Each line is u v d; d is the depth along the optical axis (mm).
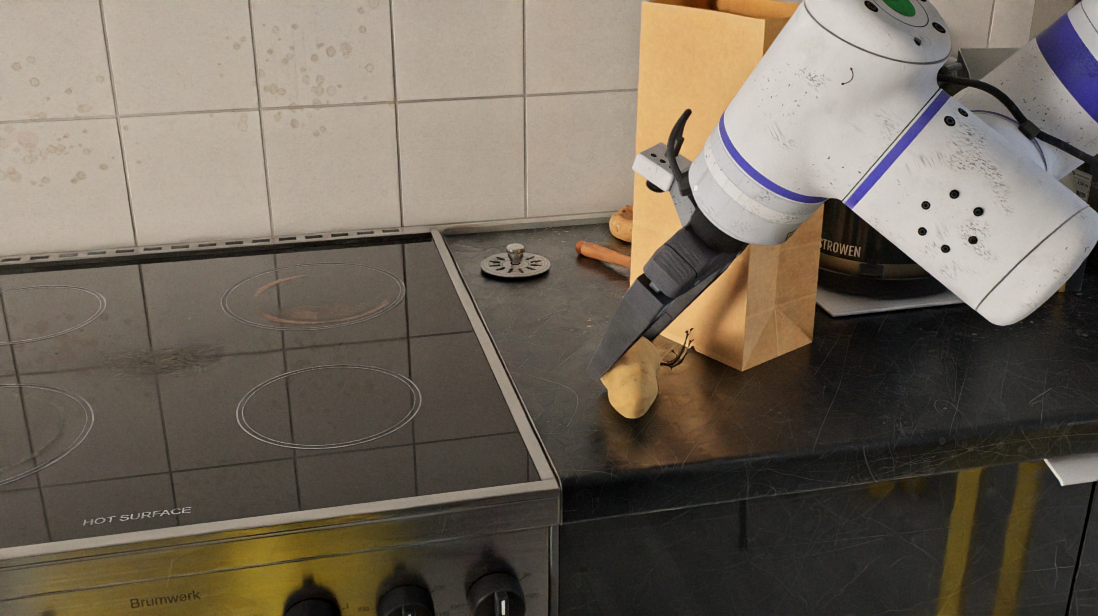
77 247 1322
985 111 823
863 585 1018
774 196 812
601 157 1432
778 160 792
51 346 1073
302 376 1014
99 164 1293
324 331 1106
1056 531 1048
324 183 1362
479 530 838
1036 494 1025
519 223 1438
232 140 1318
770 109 781
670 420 971
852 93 745
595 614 959
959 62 1283
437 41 1330
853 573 1009
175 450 893
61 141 1274
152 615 806
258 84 1302
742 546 968
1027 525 1037
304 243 1330
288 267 1267
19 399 973
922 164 746
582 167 1431
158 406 962
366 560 830
